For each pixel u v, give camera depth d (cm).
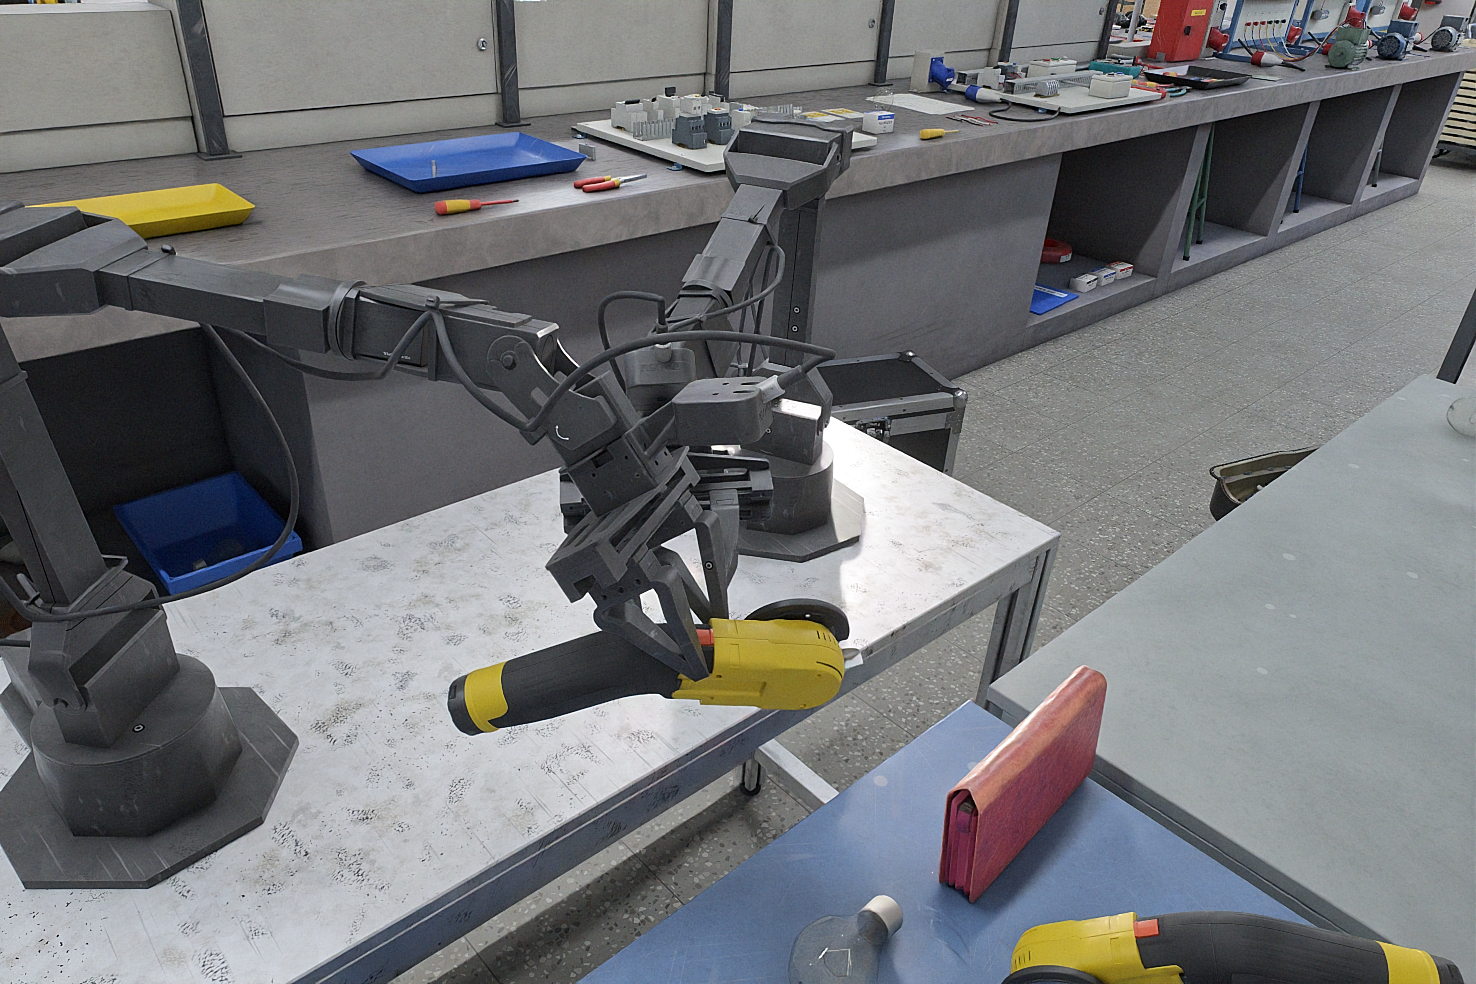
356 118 248.6
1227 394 356.8
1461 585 115.1
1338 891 77.8
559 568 54.1
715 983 68.6
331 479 207.5
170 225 178.8
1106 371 368.8
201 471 252.9
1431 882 79.0
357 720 88.3
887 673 219.3
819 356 53.9
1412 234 556.0
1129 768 87.8
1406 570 117.2
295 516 67.7
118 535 230.9
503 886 78.6
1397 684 99.5
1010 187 330.3
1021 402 342.0
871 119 289.5
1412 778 88.6
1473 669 102.1
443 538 113.0
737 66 320.6
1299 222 525.9
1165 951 60.3
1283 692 97.5
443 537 113.2
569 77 286.9
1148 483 298.2
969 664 223.3
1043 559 120.5
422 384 212.7
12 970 67.1
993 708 98.3
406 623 100.0
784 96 334.9
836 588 108.8
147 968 67.7
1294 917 75.6
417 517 116.4
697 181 233.2
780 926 72.6
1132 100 351.9
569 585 54.4
